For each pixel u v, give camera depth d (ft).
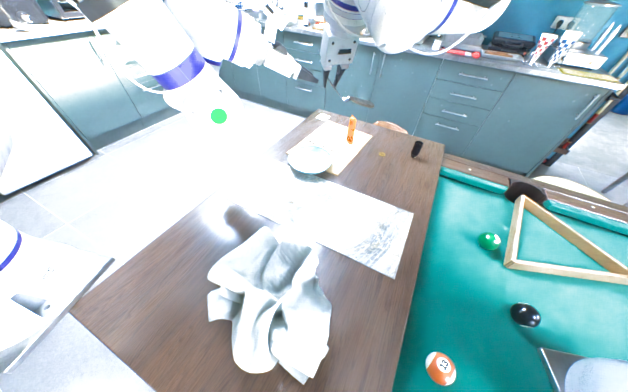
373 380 1.160
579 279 1.869
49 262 1.249
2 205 5.167
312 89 7.656
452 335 1.528
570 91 4.822
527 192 2.567
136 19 0.913
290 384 1.131
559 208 2.298
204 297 1.399
